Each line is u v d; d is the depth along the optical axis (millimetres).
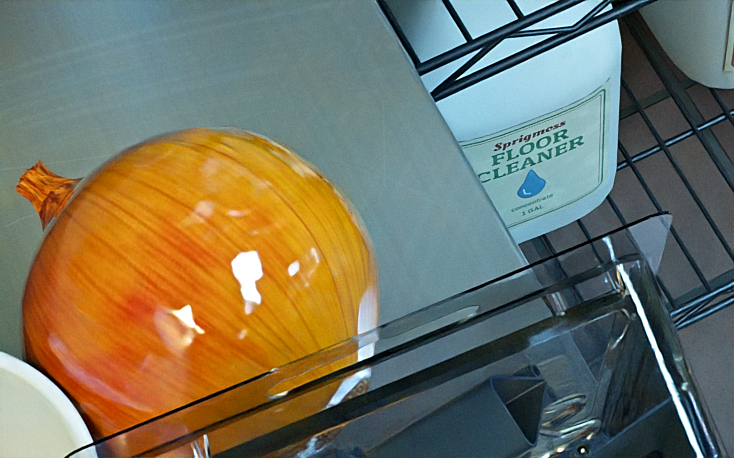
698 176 1455
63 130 469
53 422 379
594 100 1137
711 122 1297
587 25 881
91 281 370
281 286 370
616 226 1443
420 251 447
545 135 1146
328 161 459
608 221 1445
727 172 1454
